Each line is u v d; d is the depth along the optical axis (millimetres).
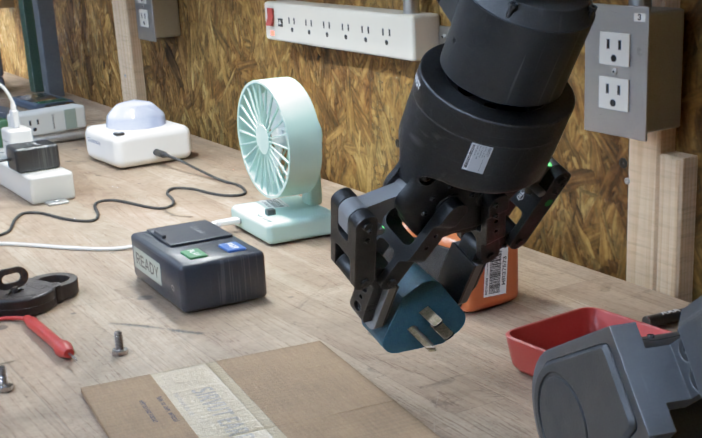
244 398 773
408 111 547
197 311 959
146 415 753
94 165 1542
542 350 774
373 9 1285
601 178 1054
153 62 1916
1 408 783
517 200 630
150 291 1015
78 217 1276
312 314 941
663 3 925
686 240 967
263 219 1145
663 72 908
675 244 965
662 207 969
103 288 1028
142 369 840
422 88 530
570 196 1095
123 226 1232
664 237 975
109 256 1125
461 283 648
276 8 1439
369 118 1374
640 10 883
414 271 636
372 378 808
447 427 727
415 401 768
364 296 614
